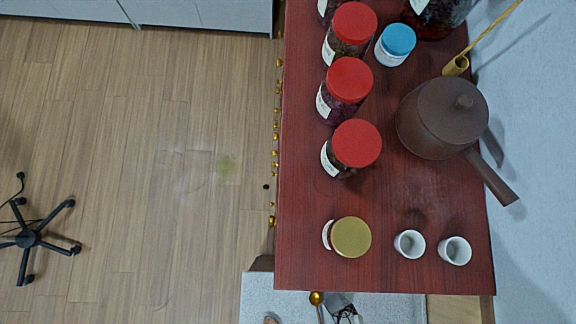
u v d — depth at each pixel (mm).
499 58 689
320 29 776
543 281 552
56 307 1678
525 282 590
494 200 683
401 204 686
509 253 633
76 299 1693
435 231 677
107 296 1706
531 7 608
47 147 1873
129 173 1868
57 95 1951
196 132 1952
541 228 561
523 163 609
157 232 1800
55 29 2054
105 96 1969
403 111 646
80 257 1743
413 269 655
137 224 1803
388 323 973
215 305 1730
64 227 1774
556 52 549
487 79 725
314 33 772
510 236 633
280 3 2209
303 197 676
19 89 1944
